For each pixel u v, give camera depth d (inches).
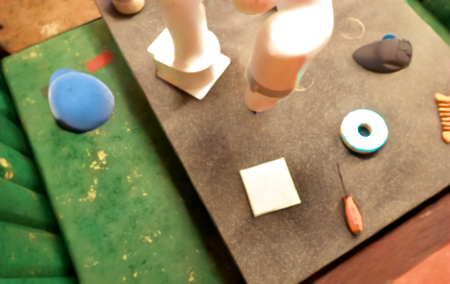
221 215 26.05
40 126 41.96
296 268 24.57
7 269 26.35
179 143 28.37
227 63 31.26
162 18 33.59
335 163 27.71
